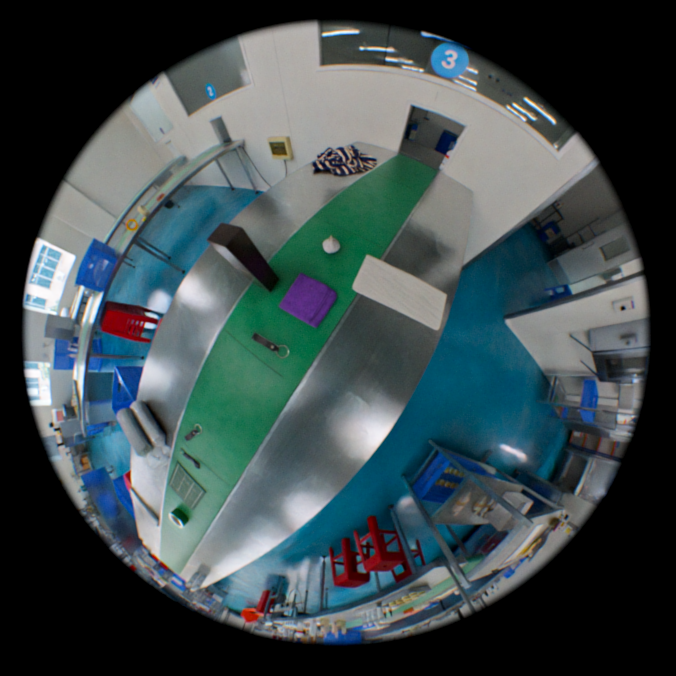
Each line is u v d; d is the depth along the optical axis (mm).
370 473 968
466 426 1016
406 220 454
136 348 1125
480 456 941
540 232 1504
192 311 398
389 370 370
